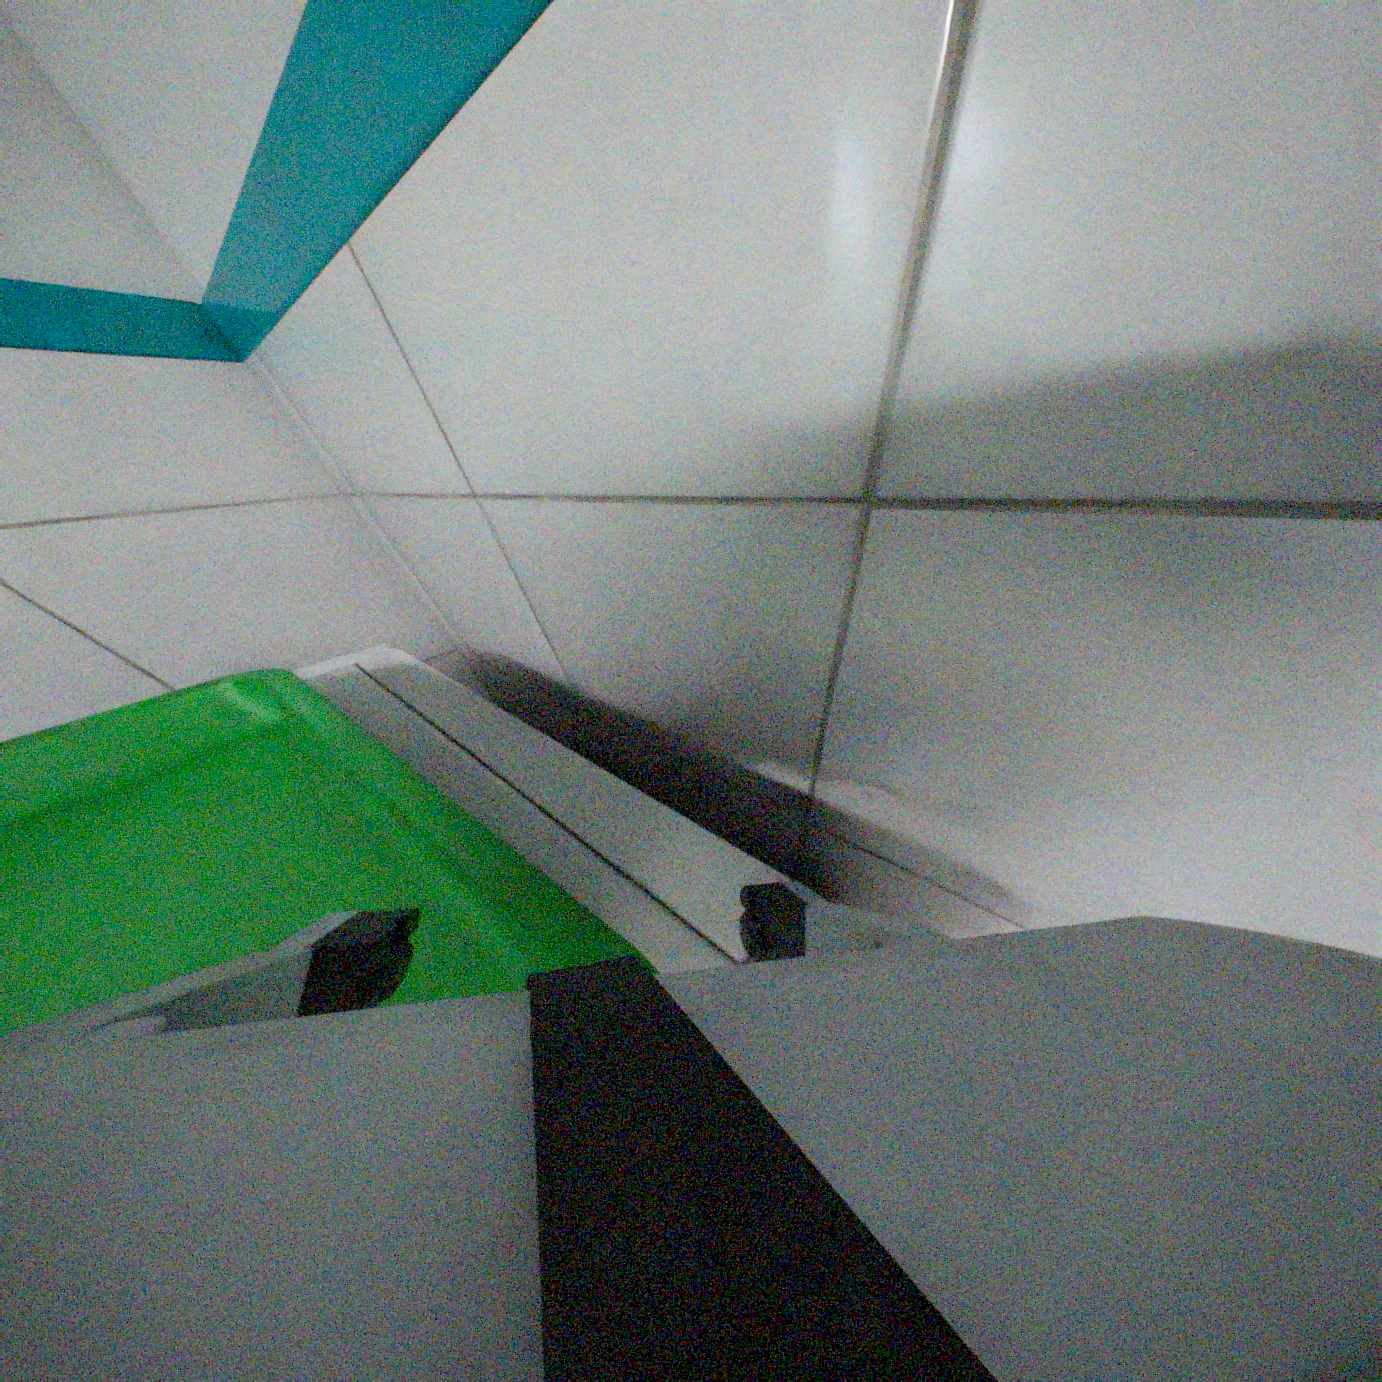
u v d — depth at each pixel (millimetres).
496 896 88
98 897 124
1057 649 89
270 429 284
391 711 215
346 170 117
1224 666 74
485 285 115
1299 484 57
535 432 142
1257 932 58
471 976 98
